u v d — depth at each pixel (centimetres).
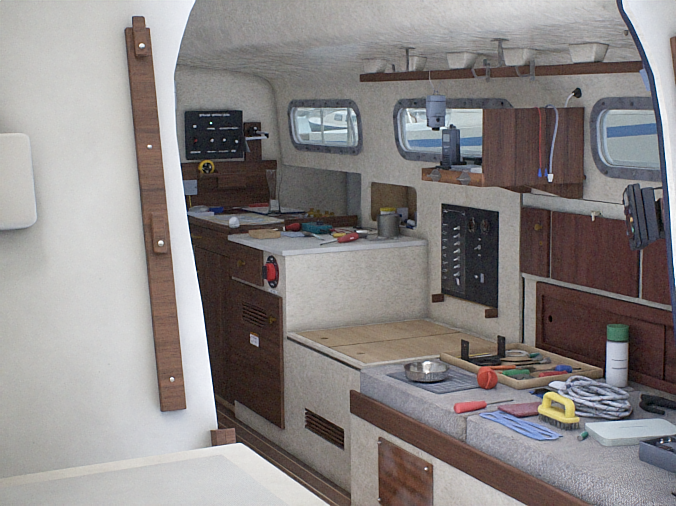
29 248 182.2
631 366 365.8
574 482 286.1
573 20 280.5
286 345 453.0
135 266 189.2
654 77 242.1
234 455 171.4
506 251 424.3
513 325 423.5
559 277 394.2
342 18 372.9
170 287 189.8
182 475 162.4
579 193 380.0
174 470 164.6
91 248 186.4
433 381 368.4
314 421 434.8
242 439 476.4
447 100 446.8
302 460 446.4
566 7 274.0
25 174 177.5
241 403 497.8
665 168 241.1
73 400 182.8
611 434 304.6
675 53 241.4
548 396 322.6
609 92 361.4
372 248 463.7
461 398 350.3
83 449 182.6
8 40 184.1
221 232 512.8
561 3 274.1
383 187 526.3
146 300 189.4
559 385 359.3
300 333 450.0
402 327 459.5
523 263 412.6
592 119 369.7
